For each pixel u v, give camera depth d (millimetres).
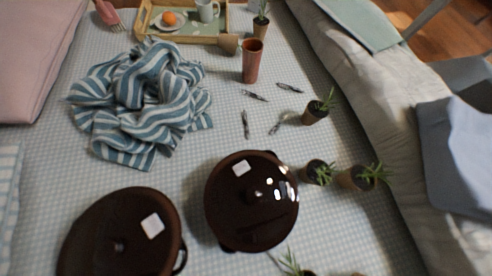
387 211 458
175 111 383
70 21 586
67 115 504
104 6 599
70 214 400
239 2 1718
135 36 666
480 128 394
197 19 722
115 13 637
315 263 396
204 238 400
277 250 398
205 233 404
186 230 402
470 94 1055
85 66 587
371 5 741
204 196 357
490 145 397
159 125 389
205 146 497
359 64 506
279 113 563
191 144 495
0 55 437
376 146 466
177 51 453
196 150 490
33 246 369
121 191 346
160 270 296
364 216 449
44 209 399
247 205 336
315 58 691
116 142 379
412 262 412
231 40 593
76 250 294
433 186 342
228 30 670
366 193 475
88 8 1051
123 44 642
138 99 470
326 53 600
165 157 472
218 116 540
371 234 431
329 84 636
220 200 347
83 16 692
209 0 673
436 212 353
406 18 1827
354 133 554
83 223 317
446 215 347
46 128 483
